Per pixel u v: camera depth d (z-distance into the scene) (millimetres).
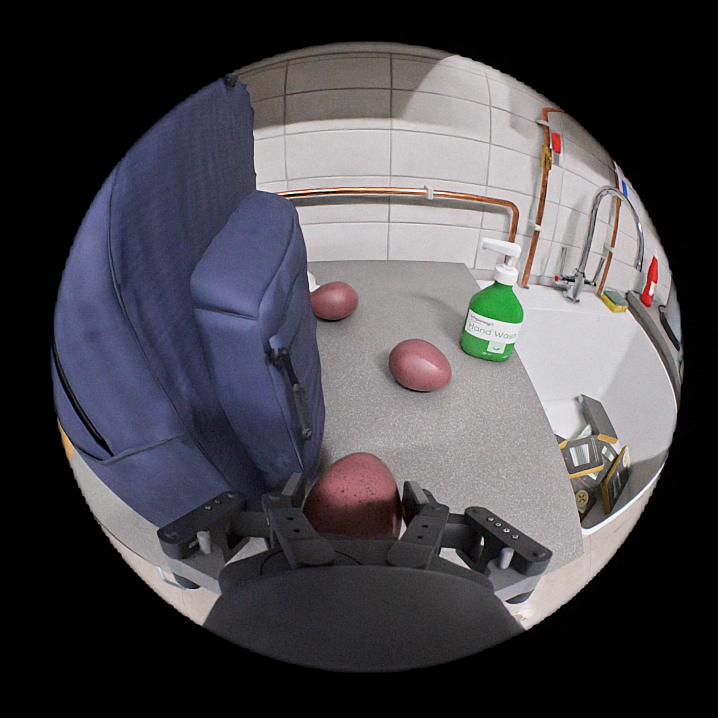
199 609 638
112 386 90
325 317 455
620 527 795
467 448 312
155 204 84
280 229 199
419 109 420
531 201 542
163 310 107
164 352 111
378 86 382
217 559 74
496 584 70
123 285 78
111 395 92
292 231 217
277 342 153
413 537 90
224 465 163
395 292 542
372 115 433
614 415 696
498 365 406
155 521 182
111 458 106
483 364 408
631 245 562
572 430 712
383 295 534
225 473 165
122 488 132
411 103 410
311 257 645
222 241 147
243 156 191
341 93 393
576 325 619
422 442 320
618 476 518
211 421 152
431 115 428
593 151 385
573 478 553
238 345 140
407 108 419
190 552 70
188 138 88
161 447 125
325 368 401
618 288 676
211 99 92
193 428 131
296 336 187
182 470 144
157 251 95
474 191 541
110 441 106
